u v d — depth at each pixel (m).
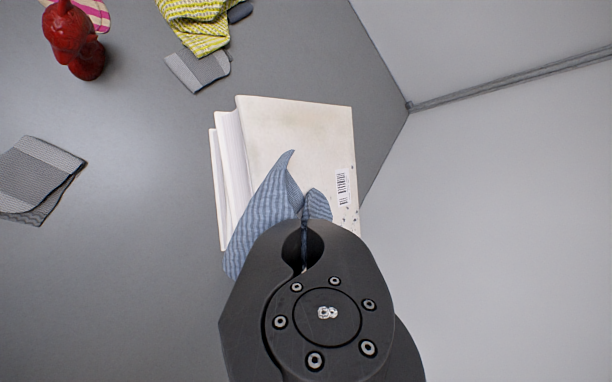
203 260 0.401
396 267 0.438
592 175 0.314
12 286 0.278
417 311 0.366
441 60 0.554
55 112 0.289
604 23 0.372
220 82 0.398
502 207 0.370
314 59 0.506
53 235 0.295
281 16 0.455
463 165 0.470
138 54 0.332
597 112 0.356
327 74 0.530
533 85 0.467
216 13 0.352
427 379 0.307
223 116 0.250
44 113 0.284
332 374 0.054
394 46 0.586
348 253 0.105
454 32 0.492
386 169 0.640
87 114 0.306
